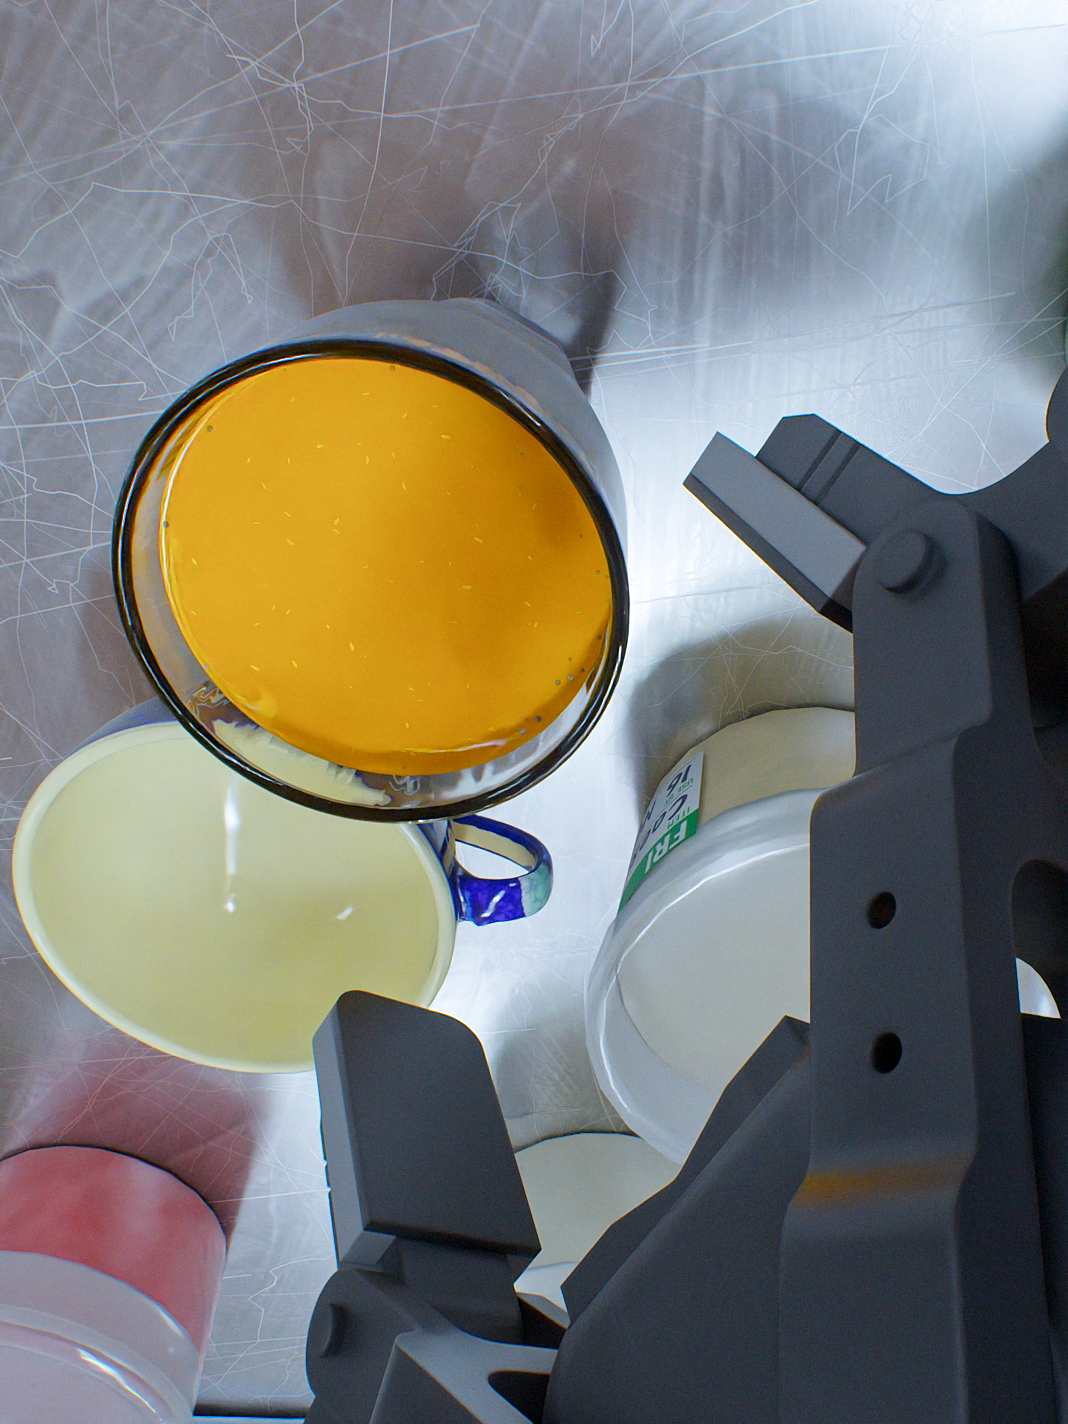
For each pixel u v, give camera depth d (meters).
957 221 0.261
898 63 0.246
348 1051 0.142
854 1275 0.062
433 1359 0.097
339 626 0.198
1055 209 0.260
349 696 0.205
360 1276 0.117
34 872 0.286
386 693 0.204
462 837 0.321
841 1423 0.059
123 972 0.314
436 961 0.293
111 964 0.312
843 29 0.243
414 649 0.200
